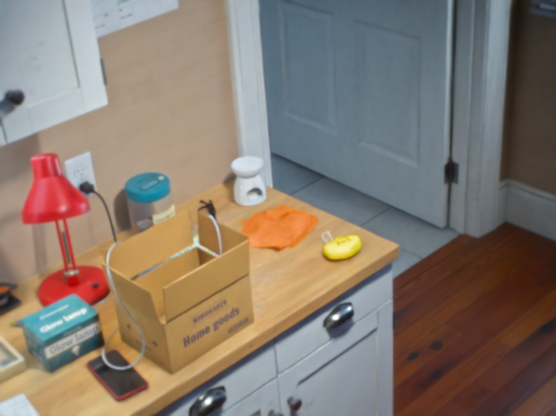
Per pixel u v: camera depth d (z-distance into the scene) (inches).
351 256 86.37
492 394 112.77
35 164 70.95
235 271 74.32
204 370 73.98
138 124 89.98
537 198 140.24
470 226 142.93
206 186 99.19
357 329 88.90
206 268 71.48
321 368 87.42
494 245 140.89
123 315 75.31
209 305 73.86
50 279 85.05
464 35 128.55
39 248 86.76
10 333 79.61
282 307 80.23
